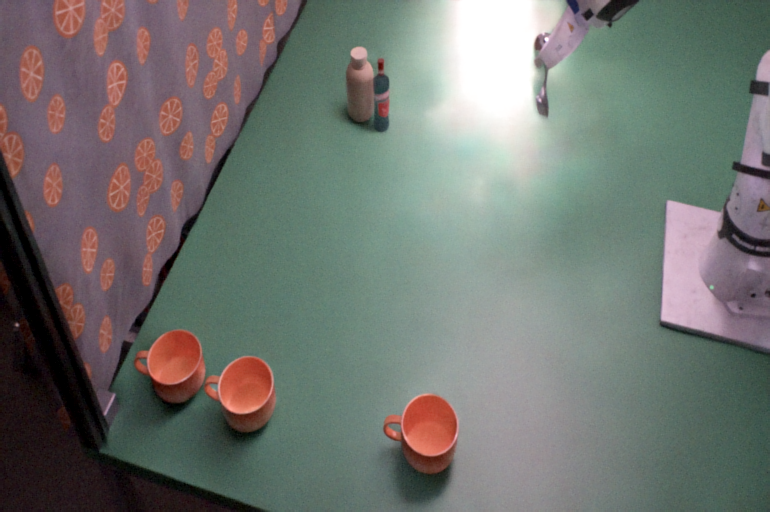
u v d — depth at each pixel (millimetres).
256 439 1403
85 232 1342
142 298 1561
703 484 1339
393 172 1788
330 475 1361
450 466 1367
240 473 1366
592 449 1381
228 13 1727
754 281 1494
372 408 1435
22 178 1140
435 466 1319
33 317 1186
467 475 1356
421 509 1323
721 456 1368
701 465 1359
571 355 1494
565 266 1620
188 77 1602
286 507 1329
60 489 2315
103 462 1415
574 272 1610
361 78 1805
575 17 1666
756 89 1372
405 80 1977
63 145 1242
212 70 1703
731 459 1364
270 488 1349
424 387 1459
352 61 1828
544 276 1606
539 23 2103
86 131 1296
